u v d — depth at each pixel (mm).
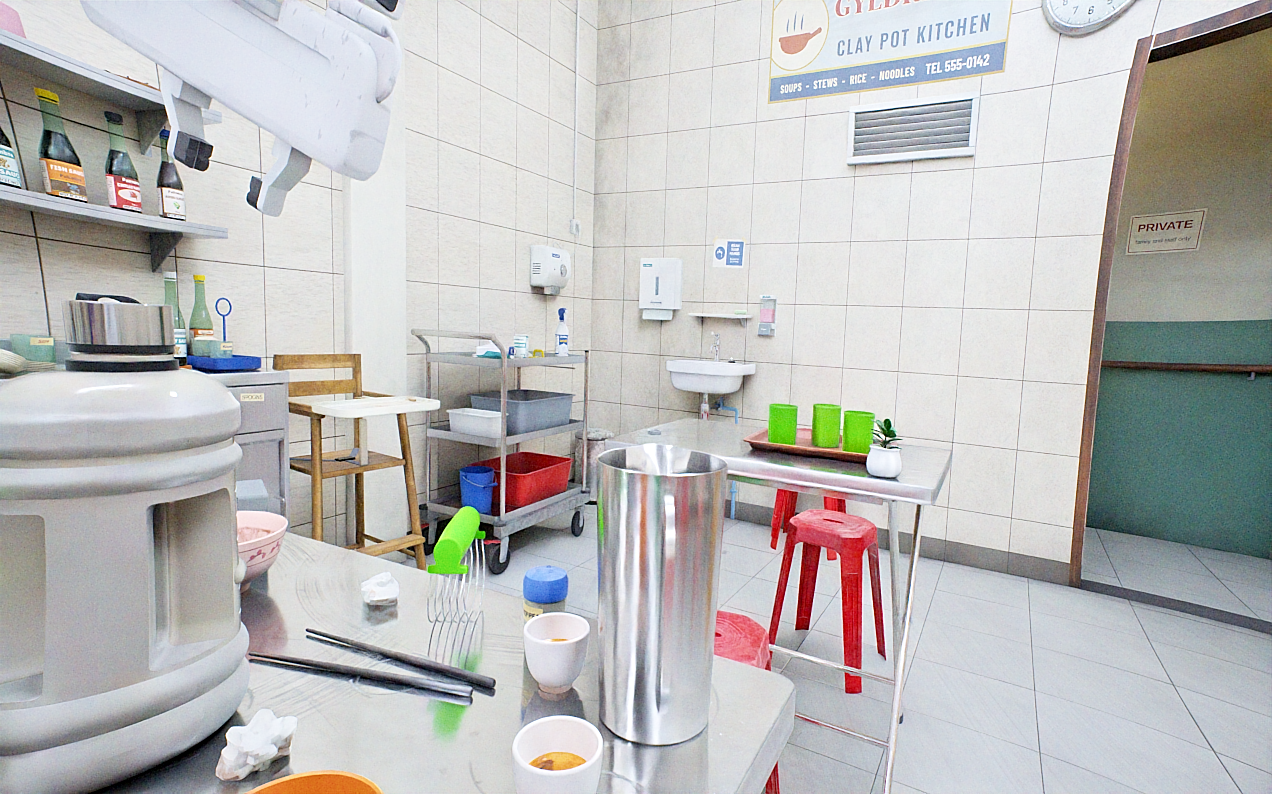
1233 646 2954
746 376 4190
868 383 3830
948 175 3561
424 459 3474
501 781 499
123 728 492
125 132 2290
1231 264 4150
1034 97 3357
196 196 2455
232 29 460
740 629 1559
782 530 4113
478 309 3740
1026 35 3361
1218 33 3120
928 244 3630
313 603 785
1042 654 2673
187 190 2431
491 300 3827
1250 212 4115
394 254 3146
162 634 525
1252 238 4116
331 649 682
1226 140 4143
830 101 3833
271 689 609
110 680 486
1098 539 4269
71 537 471
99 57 2248
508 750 535
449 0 3409
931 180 3603
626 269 4568
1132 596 3357
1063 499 3404
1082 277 3306
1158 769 2063
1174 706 2413
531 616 676
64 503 468
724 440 2013
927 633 2799
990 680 2447
